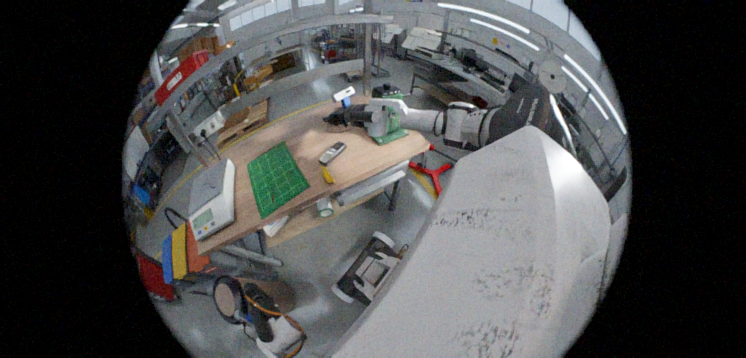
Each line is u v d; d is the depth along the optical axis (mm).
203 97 1907
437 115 398
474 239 50
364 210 1461
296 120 820
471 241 51
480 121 252
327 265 1154
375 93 600
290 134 746
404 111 424
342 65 736
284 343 166
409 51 4872
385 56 5002
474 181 74
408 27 4121
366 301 877
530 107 105
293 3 4982
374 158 660
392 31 4393
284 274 1059
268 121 2302
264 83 2643
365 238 1310
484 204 59
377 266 568
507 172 61
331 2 6495
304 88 3052
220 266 522
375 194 1336
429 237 67
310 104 2570
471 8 945
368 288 424
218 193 416
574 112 595
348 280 925
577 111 634
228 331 512
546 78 742
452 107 359
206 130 455
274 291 755
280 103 2676
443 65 1827
